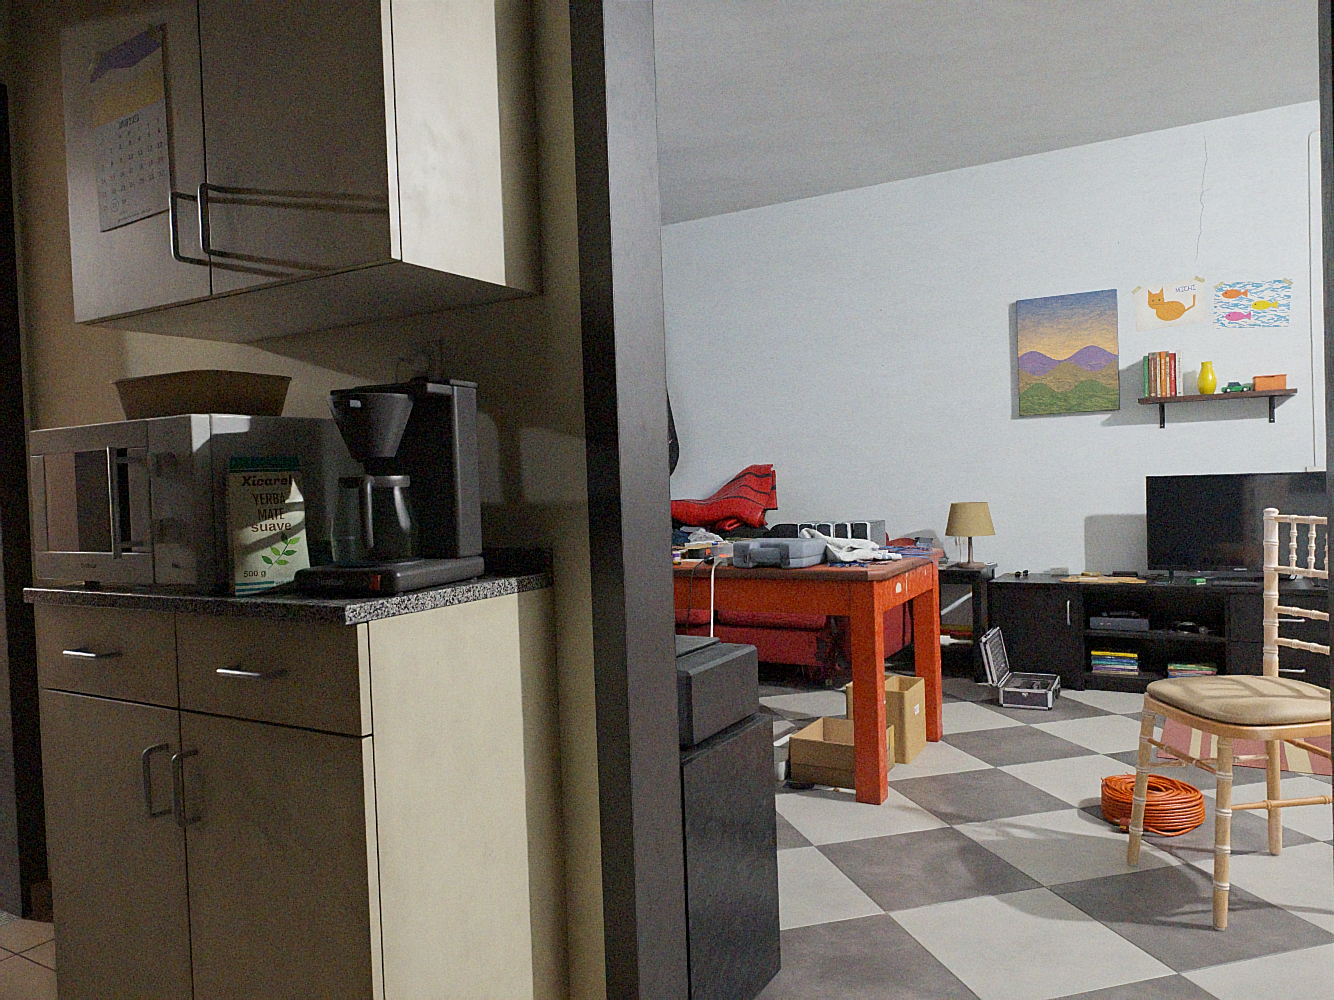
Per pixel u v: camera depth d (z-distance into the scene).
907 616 4.888
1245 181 4.287
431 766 1.335
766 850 1.955
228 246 1.466
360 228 1.318
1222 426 4.370
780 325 5.463
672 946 1.623
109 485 1.423
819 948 2.089
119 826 1.528
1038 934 2.117
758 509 5.212
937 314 5.008
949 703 4.220
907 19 3.267
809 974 1.983
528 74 1.550
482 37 1.455
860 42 3.430
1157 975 1.931
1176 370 4.329
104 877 1.557
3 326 2.366
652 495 1.593
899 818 2.851
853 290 5.235
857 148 4.557
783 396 5.471
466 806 1.394
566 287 1.552
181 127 1.514
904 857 2.563
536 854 1.532
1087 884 2.359
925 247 5.026
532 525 1.607
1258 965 1.956
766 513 5.555
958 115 4.175
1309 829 2.657
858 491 5.266
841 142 4.466
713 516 5.277
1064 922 2.168
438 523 1.447
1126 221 4.538
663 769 1.608
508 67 1.507
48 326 2.357
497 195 1.478
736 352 5.612
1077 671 4.347
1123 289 4.556
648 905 1.559
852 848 2.636
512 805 1.483
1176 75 3.824
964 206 4.916
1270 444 4.278
